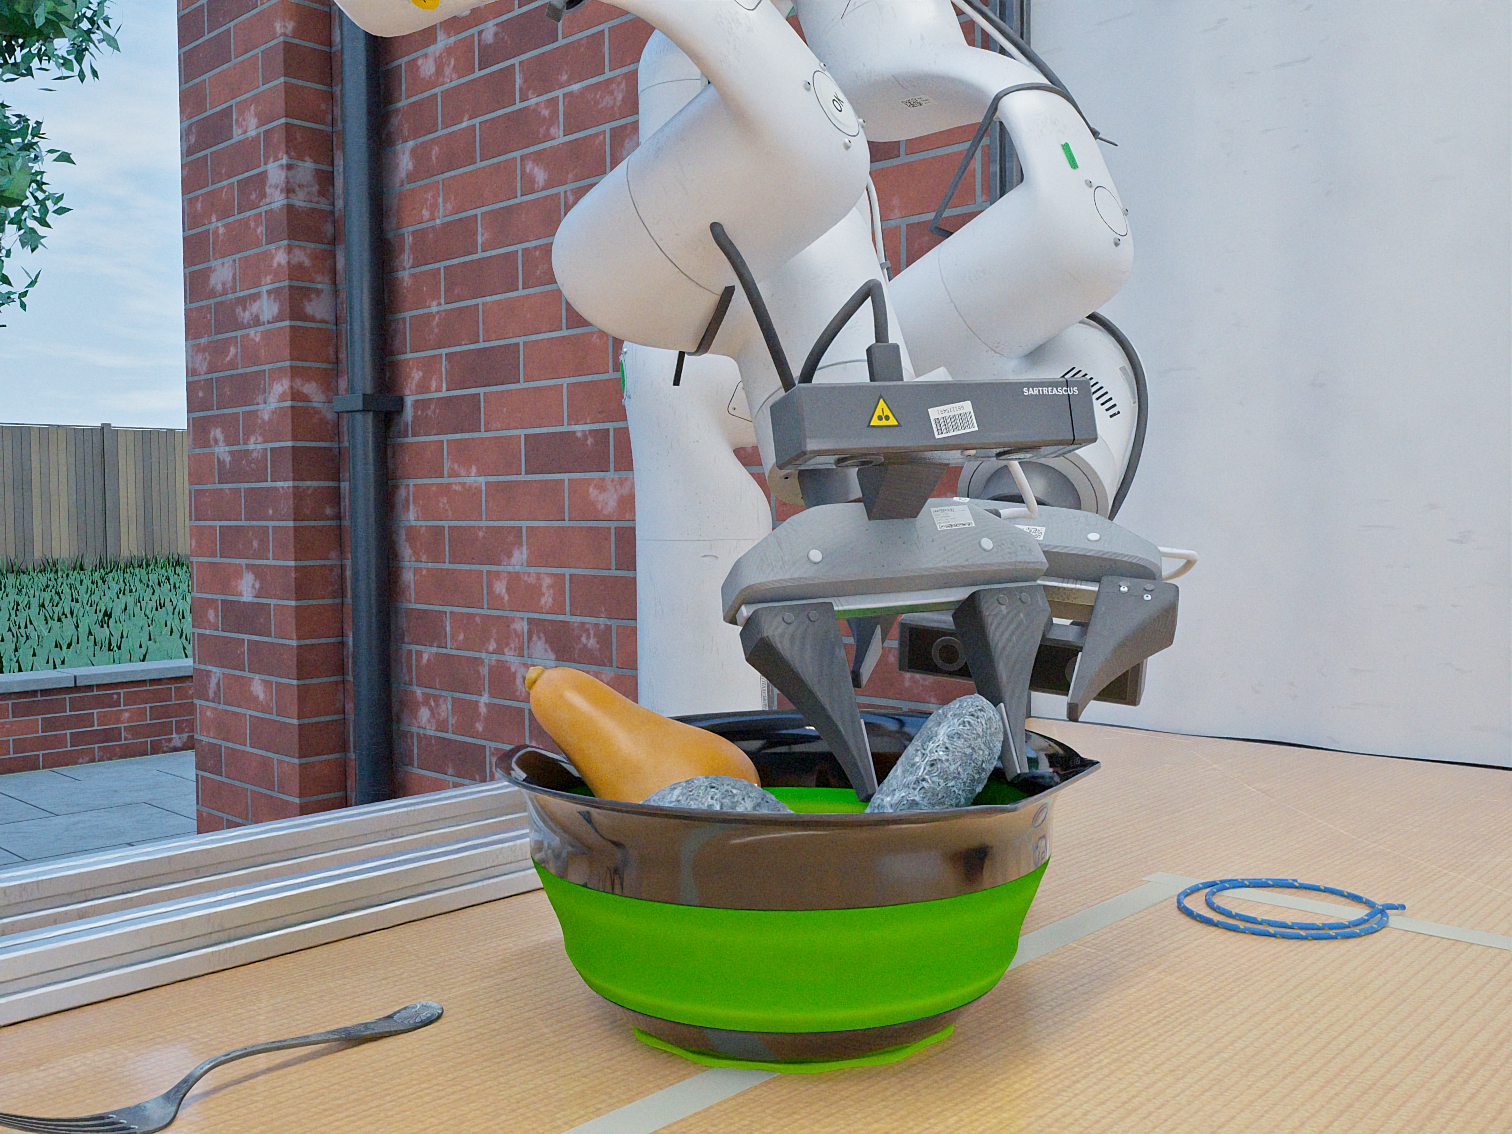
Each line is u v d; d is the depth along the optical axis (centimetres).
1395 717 117.4
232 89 274.8
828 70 78.7
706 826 48.4
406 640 256.1
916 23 76.2
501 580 234.9
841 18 77.6
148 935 62.5
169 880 76.0
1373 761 115.2
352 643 255.0
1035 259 68.9
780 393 59.5
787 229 55.3
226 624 284.5
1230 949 67.1
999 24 87.3
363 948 68.3
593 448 216.9
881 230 97.4
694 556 93.4
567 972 64.5
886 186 175.2
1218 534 127.5
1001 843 51.6
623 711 62.5
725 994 50.5
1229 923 70.0
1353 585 119.2
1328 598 121.1
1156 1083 51.6
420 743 254.0
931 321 73.0
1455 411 113.8
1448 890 76.9
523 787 52.7
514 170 228.6
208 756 292.4
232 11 273.7
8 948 59.0
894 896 49.2
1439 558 115.0
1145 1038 56.0
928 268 73.5
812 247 61.5
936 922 50.3
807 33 80.9
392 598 258.9
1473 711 114.0
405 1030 57.2
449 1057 54.7
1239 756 118.0
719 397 93.3
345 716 272.3
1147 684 132.5
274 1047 53.1
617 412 212.6
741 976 50.1
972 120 79.4
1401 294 115.8
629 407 95.6
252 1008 60.2
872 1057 53.5
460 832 89.1
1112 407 71.9
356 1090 51.6
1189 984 62.2
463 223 239.1
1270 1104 49.7
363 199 249.6
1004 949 54.6
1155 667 131.8
